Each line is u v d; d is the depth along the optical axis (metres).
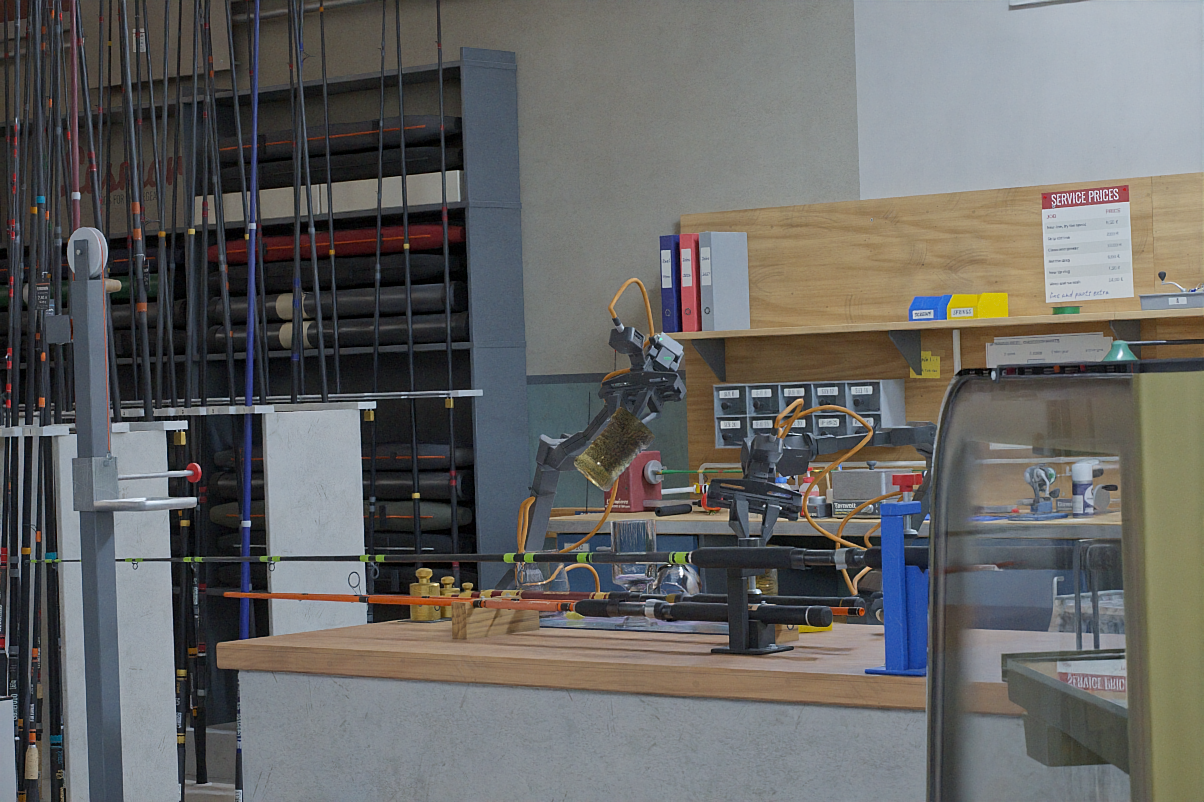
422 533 9.018
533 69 8.927
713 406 8.474
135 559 4.613
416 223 9.137
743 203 8.406
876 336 8.086
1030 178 7.767
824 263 8.197
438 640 4.312
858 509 4.723
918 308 7.844
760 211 8.341
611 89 8.723
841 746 3.661
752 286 8.367
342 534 7.644
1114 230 7.579
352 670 4.208
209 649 9.661
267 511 7.444
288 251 9.324
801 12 8.250
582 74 8.797
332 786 4.270
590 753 3.937
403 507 9.016
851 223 8.132
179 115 10.007
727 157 8.440
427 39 9.220
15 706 6.290
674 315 8.339
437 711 4.125
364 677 4.220
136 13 8.272
